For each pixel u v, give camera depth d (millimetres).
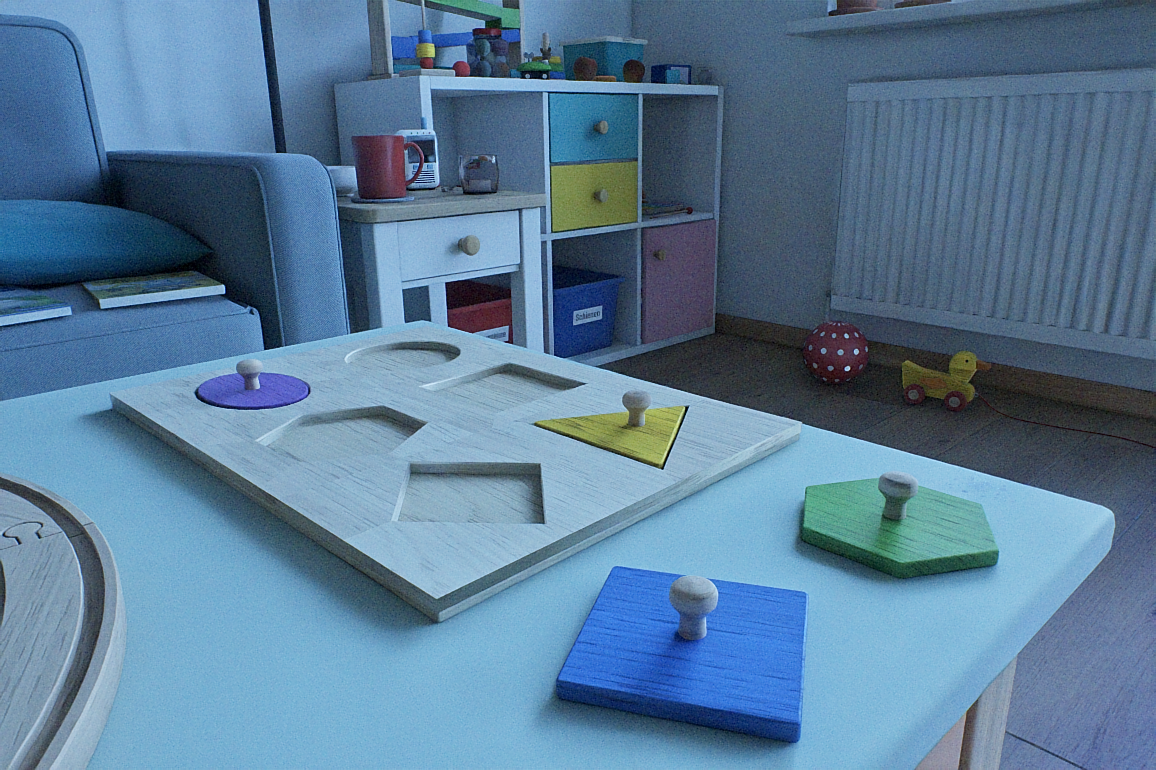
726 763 194
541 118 1980
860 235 2117
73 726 192
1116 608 1111
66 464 376
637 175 2232
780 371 2200
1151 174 1644
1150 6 1663
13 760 182
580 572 278
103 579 261
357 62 2038
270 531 310
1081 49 1764
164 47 1742
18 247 1091
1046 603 270
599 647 227
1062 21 1778
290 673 228
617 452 355
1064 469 1554
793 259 2387
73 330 988
